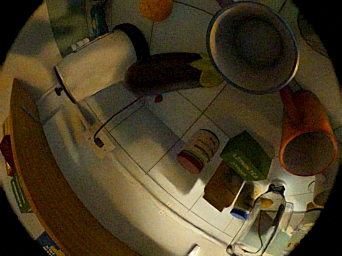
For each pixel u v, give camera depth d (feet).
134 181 1.115
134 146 1.308
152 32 0.693
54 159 0.983
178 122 1.268
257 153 0.649
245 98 0.587
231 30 0.324
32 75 0.896
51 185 0.628
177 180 1.238
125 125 1.392
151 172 1.222
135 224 0.957
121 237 0.842
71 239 0.351
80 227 0.546
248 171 0.675
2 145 0.277
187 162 0.860
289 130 0.262
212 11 0.370
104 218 0.906
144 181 1.199
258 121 0.603
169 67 0.561
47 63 1.037
